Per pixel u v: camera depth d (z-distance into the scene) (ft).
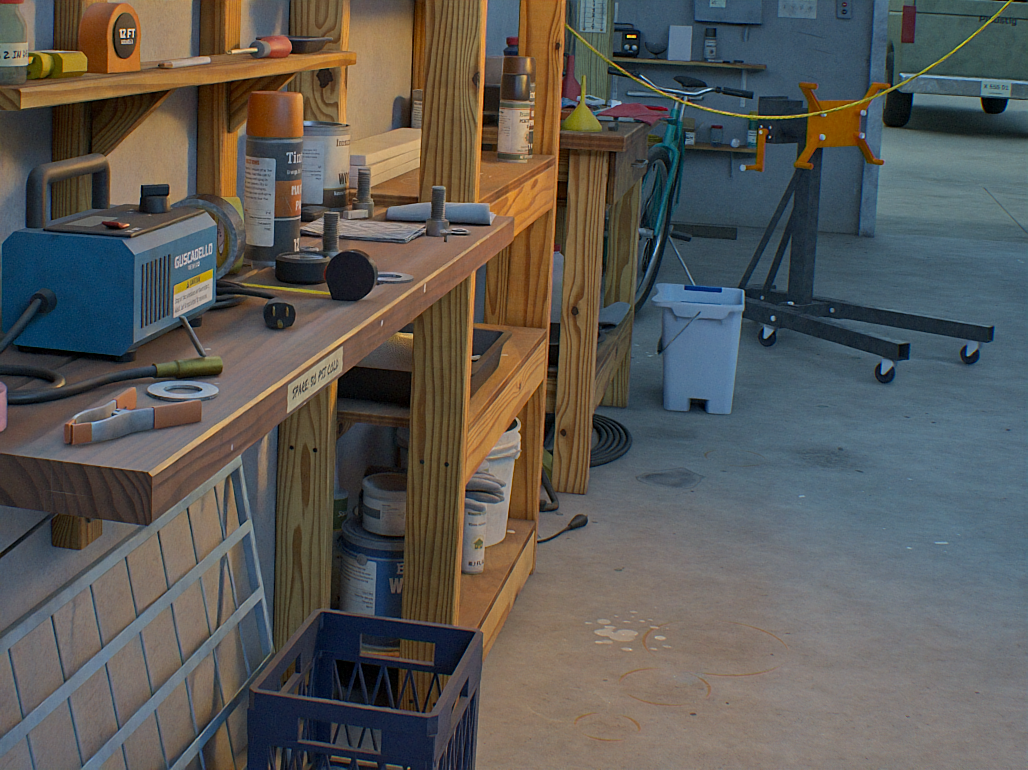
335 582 9.576
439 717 7.080
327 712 7.149
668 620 10.646
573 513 12.867
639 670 9.821
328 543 8.870
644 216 22.506
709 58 29.160
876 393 17.100
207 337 4.998
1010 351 19.389
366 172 7.687
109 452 3.738
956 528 12.614
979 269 25.618
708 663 9.938
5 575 5.796
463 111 8.319
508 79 10.349
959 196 35.823
